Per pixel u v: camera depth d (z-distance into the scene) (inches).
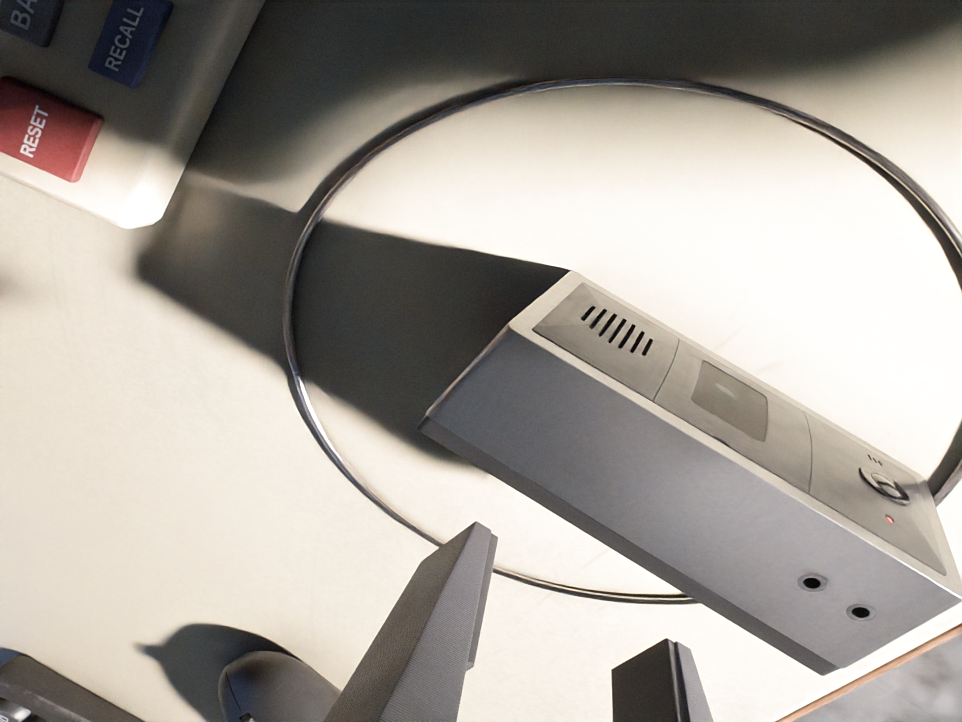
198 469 12.30
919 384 8.69
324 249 10.14
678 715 4.93
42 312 11.94
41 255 11.51
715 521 7.19
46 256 11.49
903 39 7.46
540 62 8.50
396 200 9.59
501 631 11.83
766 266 8.66
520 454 7.50
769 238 8.53
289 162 9.80
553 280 9.42
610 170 8.73
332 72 9.19
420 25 8.70
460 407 7.49
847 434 8.99
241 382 11.38
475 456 7.69
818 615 7.26
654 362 7.78
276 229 10.23
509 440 7.48
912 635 9.91
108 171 9.57
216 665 14.07
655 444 7.05
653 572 7.63
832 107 7.87
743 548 7.21
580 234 9.10
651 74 8.23
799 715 10.94
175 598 13.66
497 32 8.50
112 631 14.56
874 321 8.56
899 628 7.08
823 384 8.99
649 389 7.28
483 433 7.53
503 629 11.80
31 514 13.89
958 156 7.72
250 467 11.98
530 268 9.44
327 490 11.72
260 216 10.22
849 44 7.61
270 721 12.31
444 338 10.15
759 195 8.39
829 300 8.61
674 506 7.25
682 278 8.97
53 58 8.95
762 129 8.13
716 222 8.63
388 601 12.25
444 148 9.17
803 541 7.02
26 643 15.54
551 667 11.83
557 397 7.15
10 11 8.60
